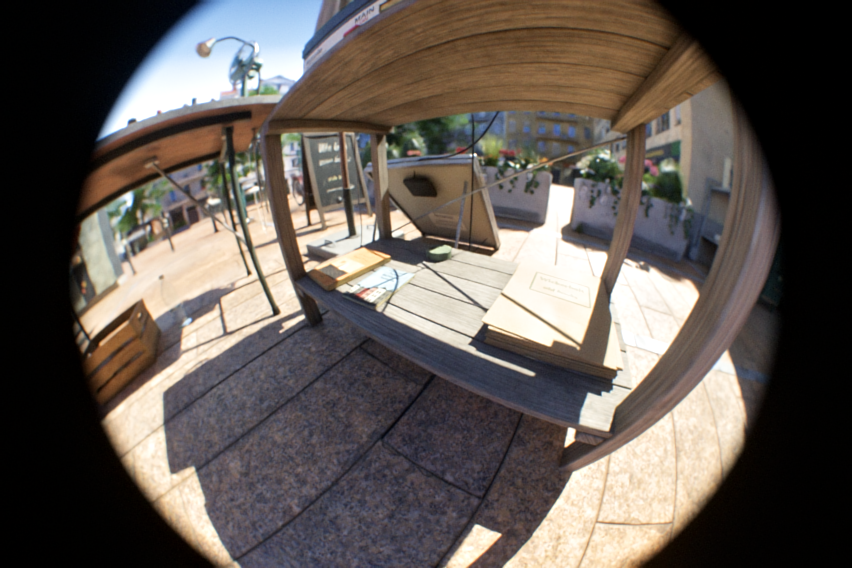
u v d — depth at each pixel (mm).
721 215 594
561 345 242
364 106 349
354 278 500
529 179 1527
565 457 216
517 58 154
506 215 1827
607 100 181
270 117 265
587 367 220
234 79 266
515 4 61
